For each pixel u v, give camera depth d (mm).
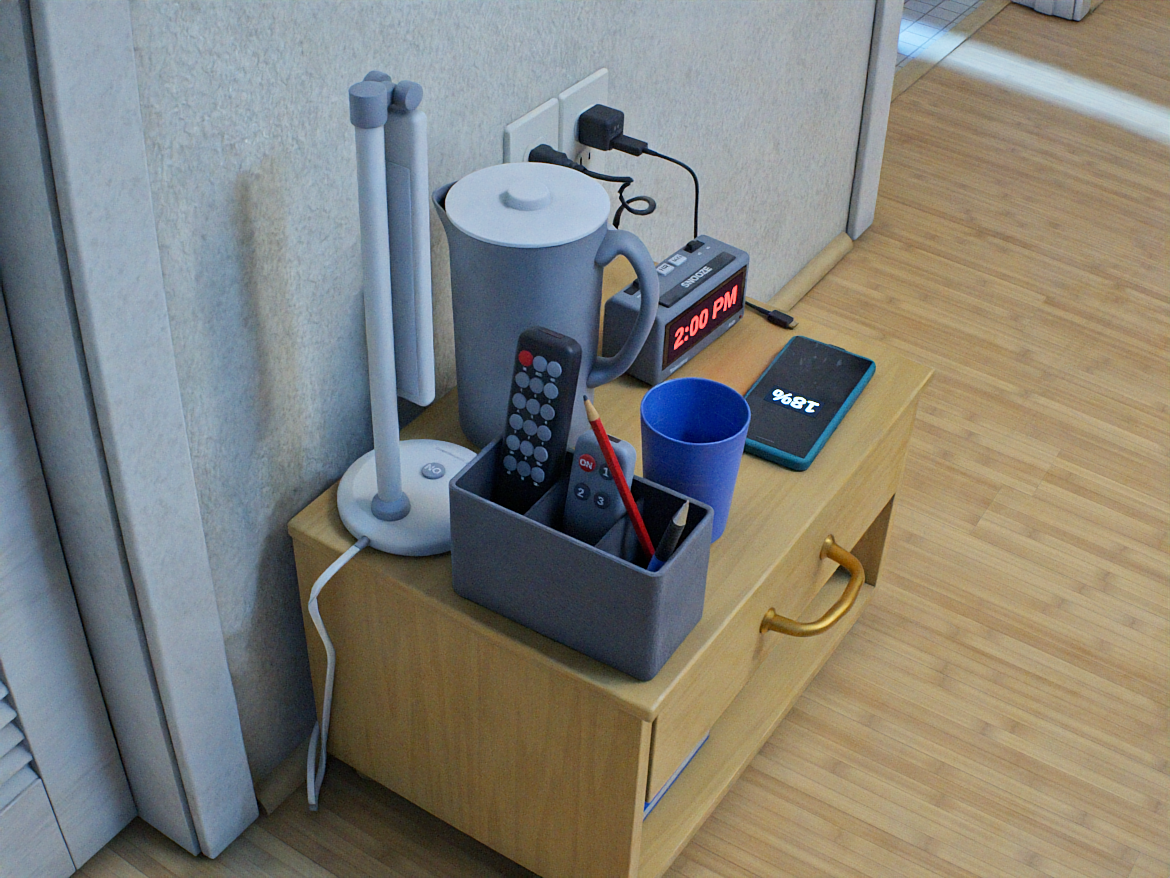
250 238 956
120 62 777
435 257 1150
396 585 1029
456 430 1154
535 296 1032
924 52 2425
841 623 1345
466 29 1067
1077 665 1370
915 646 1386
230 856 1174
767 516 1090
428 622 1038
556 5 1155
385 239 916
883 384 1220
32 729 1032
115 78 779
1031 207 2040
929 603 1430
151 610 985
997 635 1399
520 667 1005
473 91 1106
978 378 1718
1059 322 1818
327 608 1104
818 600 1367
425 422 1160
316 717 1253
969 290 1863
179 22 823
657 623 930
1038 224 2004
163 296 883
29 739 1033
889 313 1814
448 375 1232
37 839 1078
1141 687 1349
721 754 1225
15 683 1000
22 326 877
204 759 1102
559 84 1205
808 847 1206
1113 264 1934
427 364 986
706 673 1031
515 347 1060
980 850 1204
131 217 833
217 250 932
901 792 1252
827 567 1198
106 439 896
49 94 748
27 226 816
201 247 918
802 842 1209
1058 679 1356
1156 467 1604
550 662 976
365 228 907
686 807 1181
